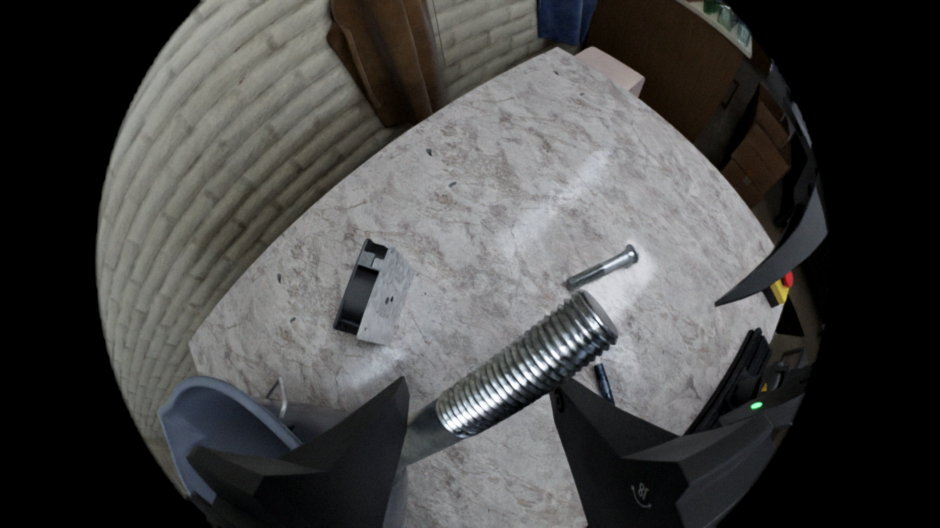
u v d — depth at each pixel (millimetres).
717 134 1411
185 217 629
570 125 556
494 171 535
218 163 626
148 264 563
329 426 262
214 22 307
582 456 70
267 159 762
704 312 416
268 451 342
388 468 81
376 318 385
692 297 428
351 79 780
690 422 360
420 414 102
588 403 75
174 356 854
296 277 508
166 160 465
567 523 333
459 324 458
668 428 365
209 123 521
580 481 71
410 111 919
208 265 813
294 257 522
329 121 841
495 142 555
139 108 262
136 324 580
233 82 500
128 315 523
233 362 467
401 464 106
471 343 447
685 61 896
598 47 1268
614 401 395
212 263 825
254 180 776
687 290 433
